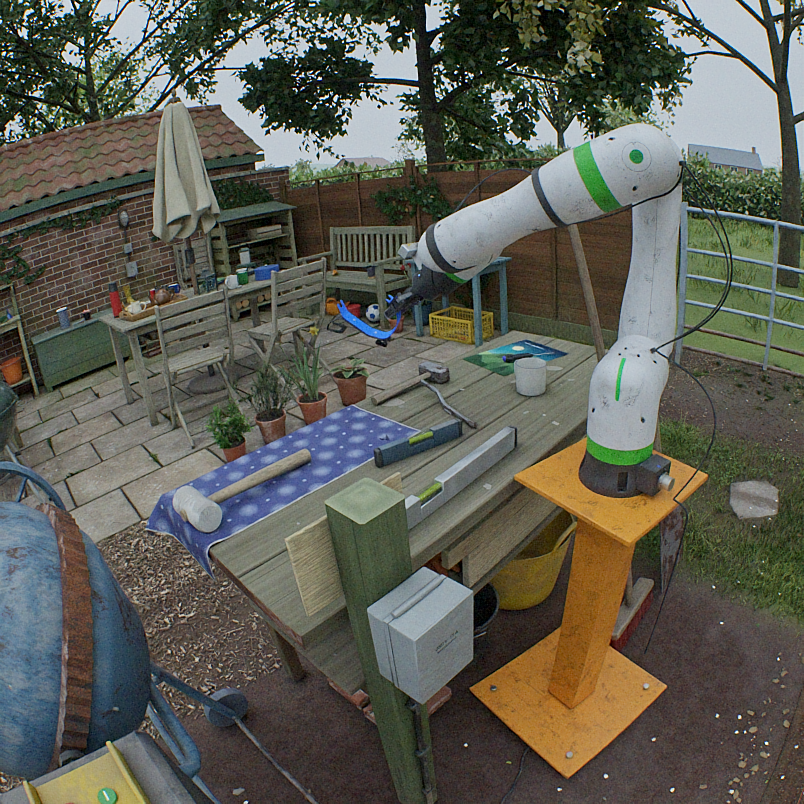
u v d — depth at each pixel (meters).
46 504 0.634
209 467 2.779
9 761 0.347
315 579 0.665
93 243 4.728
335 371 3.302
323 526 0.655
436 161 7.021
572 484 0.958
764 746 0.924
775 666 1.175
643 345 0.899
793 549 1.636
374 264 4.658
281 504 1.030
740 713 1.069
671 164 0.657
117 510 2.401
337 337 4.819
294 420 3.253
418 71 6.442
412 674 0.616
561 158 0.760
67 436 3.319
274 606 0.765
